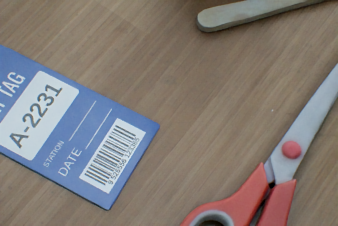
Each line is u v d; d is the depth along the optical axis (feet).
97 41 1.299
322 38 1.330
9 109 1.217
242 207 1.117
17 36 1.295
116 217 1.138
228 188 1.173
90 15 1.326
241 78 1.278
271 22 1.342
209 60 1.293
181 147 1.205
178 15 1.337
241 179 1.182
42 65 1.264
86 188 1.155
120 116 1.223
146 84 1.261
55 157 1.179
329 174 1.196
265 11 1.326
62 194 1.152
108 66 1.274
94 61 1.278
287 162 1.169
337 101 1.266
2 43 1.286
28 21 1.312
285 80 1.281
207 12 1.319
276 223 1.106
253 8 1.328
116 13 1.332
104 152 1.188
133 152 1.191
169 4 1.349
